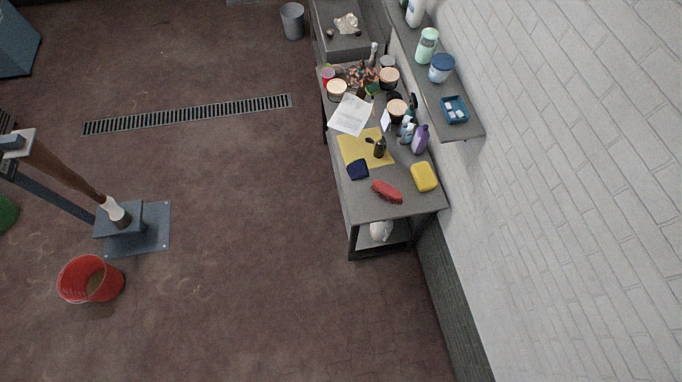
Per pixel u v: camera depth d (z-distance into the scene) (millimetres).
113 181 2864
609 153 849
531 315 1286
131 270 2516
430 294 2451
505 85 1212
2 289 2445
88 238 2628
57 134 3086
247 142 3060
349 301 2424
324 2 3040
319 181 2879
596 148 884
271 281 2486
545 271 1164
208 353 2262
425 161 1882
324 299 2430
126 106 3244
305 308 2400
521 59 1108
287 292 2450
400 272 2524
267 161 2968
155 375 2200
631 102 773
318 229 2677
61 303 2403
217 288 2460
